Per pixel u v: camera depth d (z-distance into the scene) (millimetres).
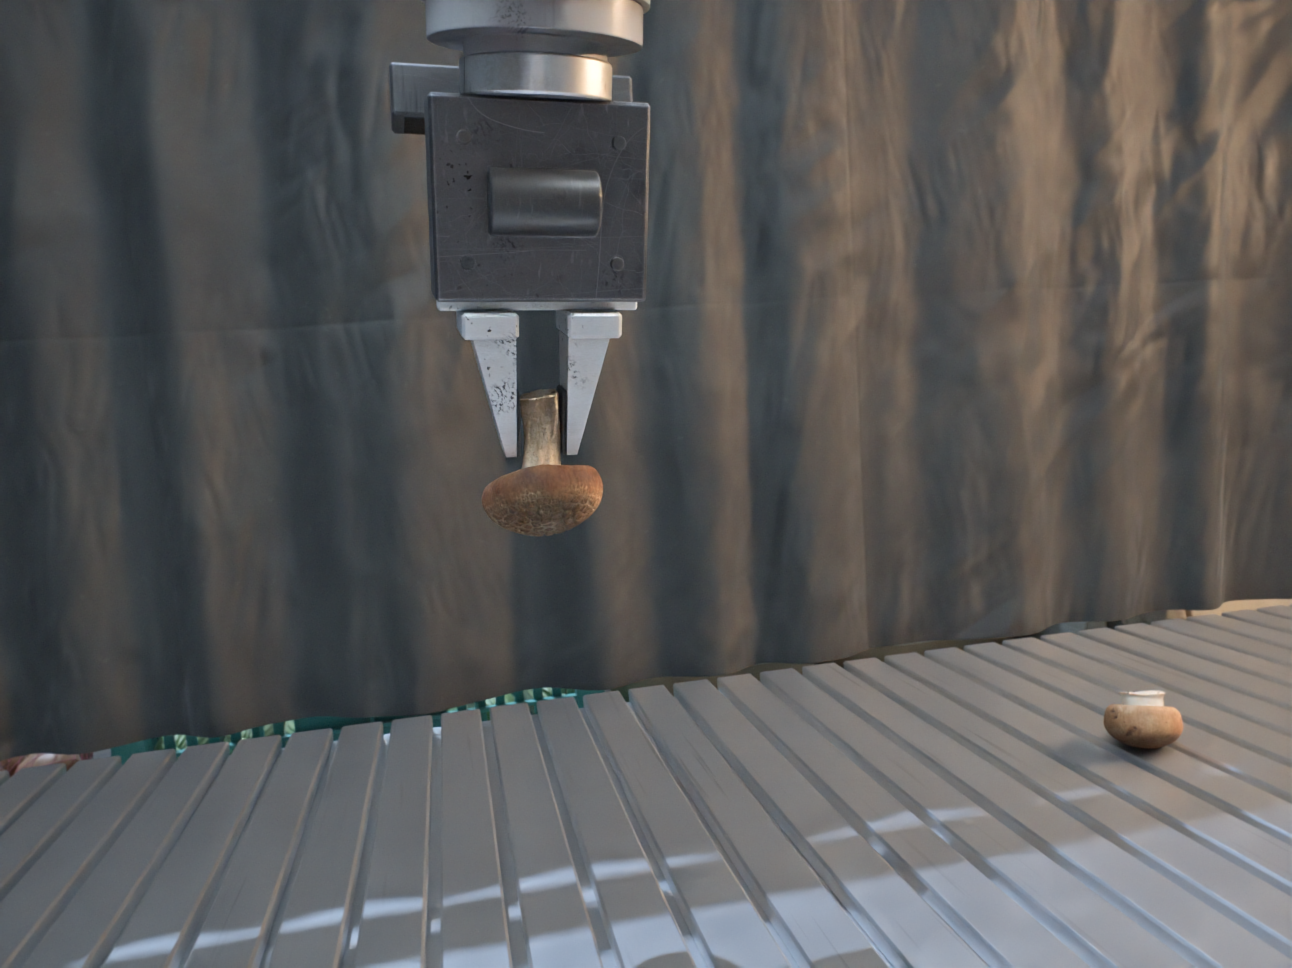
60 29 786
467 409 876
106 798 725
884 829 590
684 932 515
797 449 929
